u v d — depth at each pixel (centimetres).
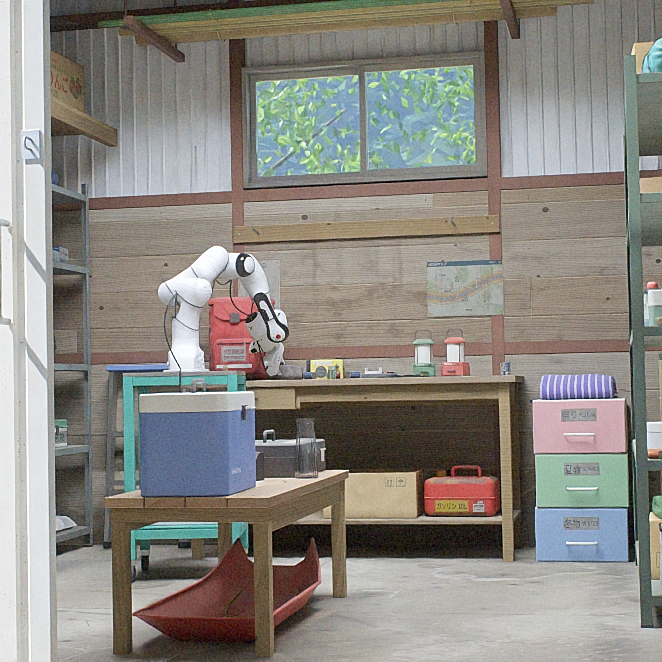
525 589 516.6
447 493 614.5
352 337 669.7
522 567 577.4
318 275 674.4
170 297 575.4
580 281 648.3
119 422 692.6
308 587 460.8
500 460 652.6
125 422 556.5
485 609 473.3
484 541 653.1
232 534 553.5
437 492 615.7
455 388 603.2
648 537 432.7
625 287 643.9
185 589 464.6
